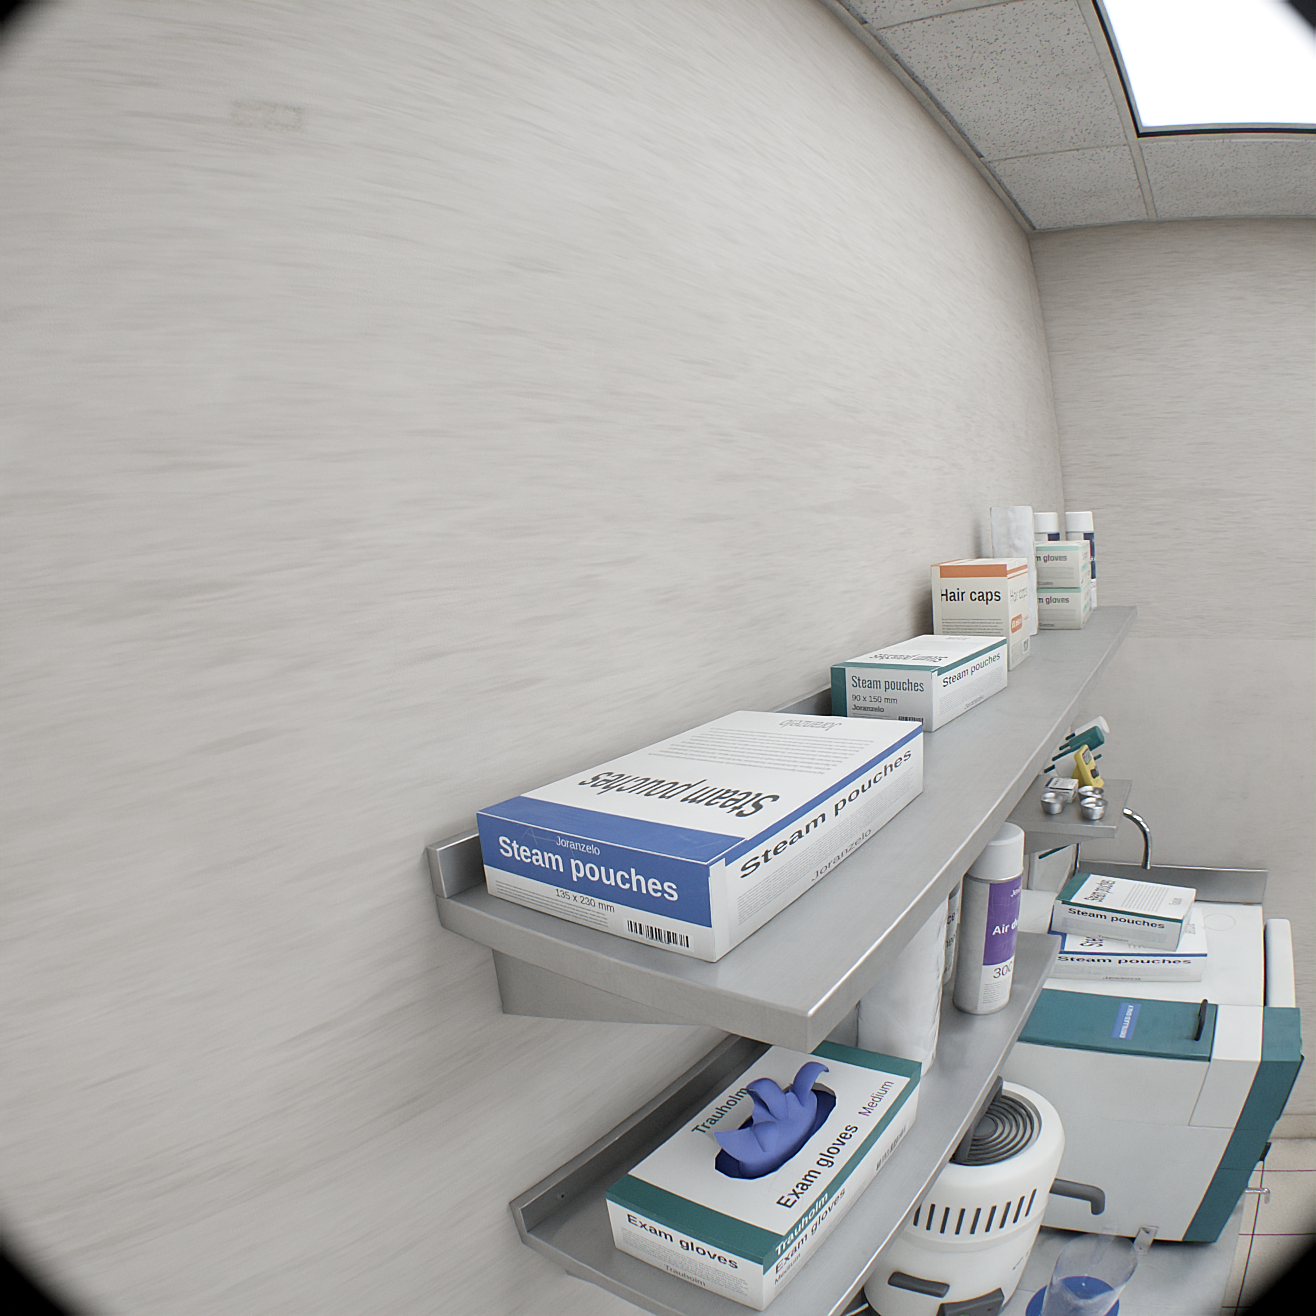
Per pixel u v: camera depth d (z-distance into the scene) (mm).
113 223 275
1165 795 1861
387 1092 404
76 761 283
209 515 336
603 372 548
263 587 360
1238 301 1531
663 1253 421
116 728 299
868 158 955
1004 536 1178
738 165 689
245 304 340
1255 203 1336
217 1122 316
